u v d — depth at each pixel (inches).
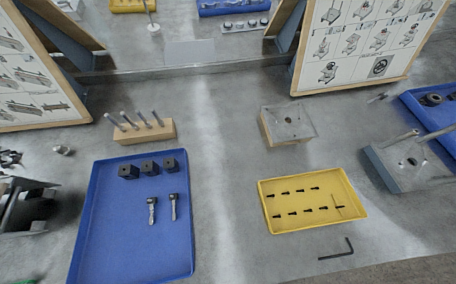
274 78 25.74
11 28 15.66
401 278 42.05
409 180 17.14
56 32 21.42
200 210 17.03
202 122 21.97
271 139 19.20
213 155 19.82
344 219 16.58
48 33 20.30
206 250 15.49
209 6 33.43
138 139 19.63
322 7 18.17
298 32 30.95
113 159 18.58
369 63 22.72
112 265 14.92
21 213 16.94
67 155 19.69
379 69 23.48
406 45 22.16
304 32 19.24
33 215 16.86
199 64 24.87
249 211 17.02
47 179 18.43
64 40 22.38
